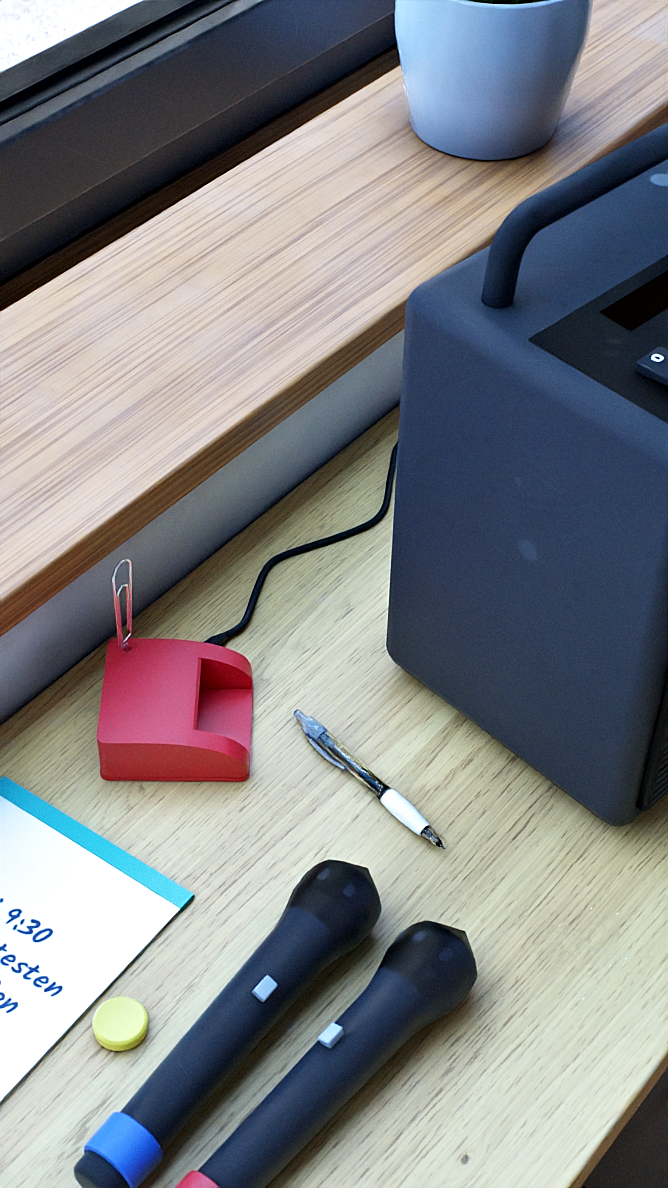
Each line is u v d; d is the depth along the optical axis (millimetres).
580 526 892
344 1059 876
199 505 1158
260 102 1343
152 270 1212
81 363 1134
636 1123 1014
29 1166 869
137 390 1115
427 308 902
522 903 989
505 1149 880
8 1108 891
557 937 973
